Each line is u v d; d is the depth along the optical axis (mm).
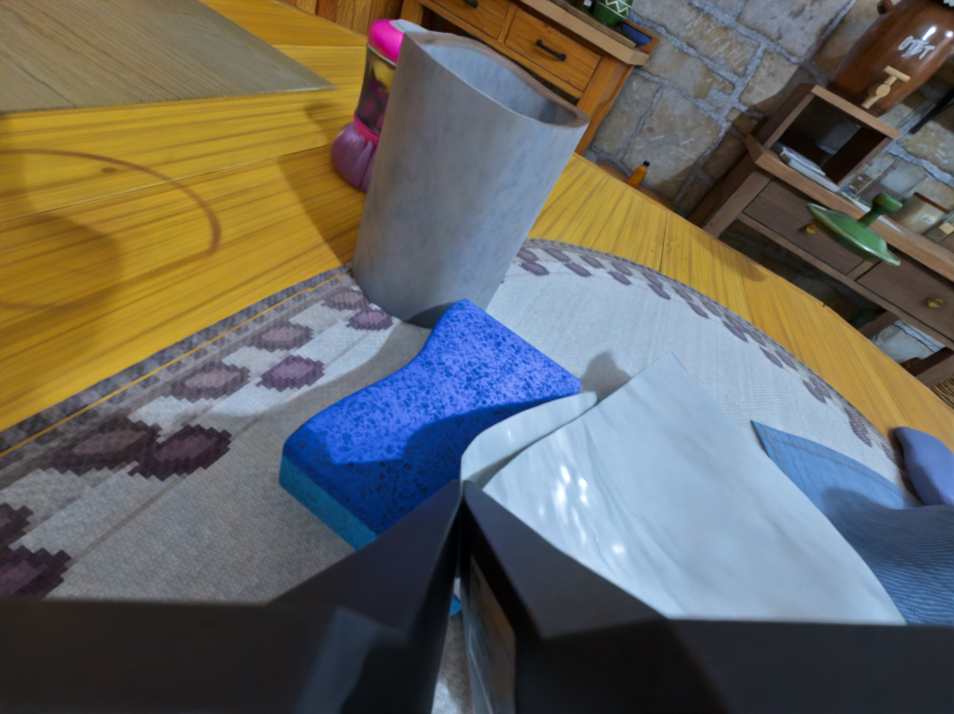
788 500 167
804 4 1398
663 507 163
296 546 116
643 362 252
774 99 1550
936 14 1101
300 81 336
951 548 180
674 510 163
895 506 250
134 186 187
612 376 230
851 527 214
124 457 114
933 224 1436
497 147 137
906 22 1135
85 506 104
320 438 111
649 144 1797
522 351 170
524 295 251
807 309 466
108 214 170
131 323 143
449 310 170
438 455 122
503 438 118
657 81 1676
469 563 73
